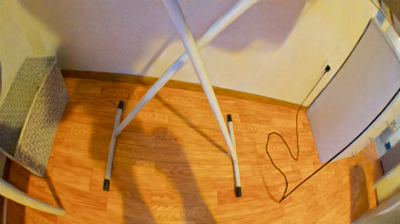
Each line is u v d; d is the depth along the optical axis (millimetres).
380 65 376
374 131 534
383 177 795
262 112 962
